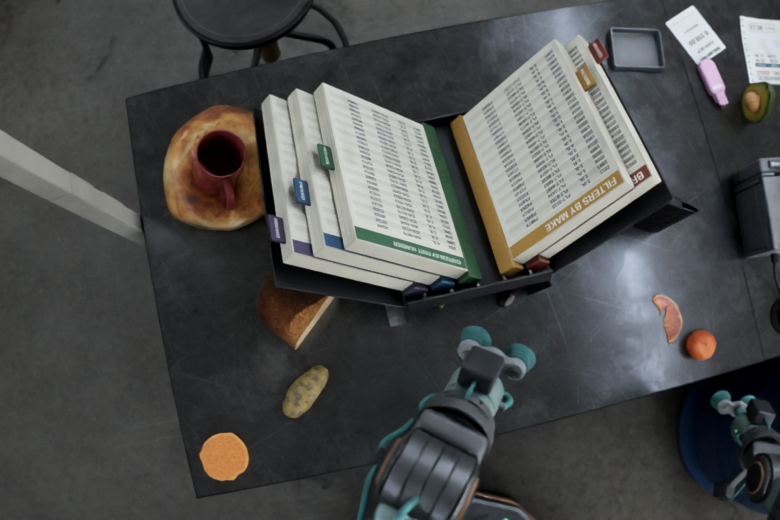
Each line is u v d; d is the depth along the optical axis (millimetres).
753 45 1296
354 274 967
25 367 2151
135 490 2110
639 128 1265
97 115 2271
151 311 2188
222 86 1256
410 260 968
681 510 2142
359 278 979
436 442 570
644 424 2178
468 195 1137
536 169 1034
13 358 2154
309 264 923
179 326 1196
